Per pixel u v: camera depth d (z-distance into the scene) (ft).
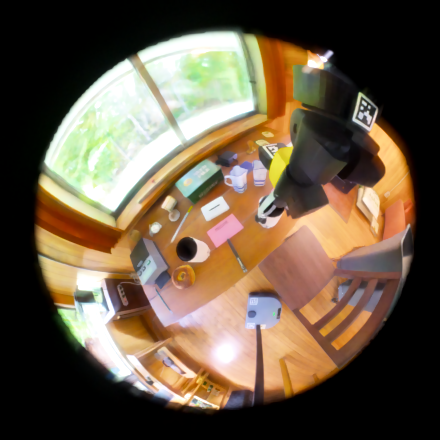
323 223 3.117
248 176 1.595
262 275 3.106
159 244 1.527
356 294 1.009
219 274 1.187
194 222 1.514
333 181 3.300
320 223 3.154
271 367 1.304
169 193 1.880
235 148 1.943
